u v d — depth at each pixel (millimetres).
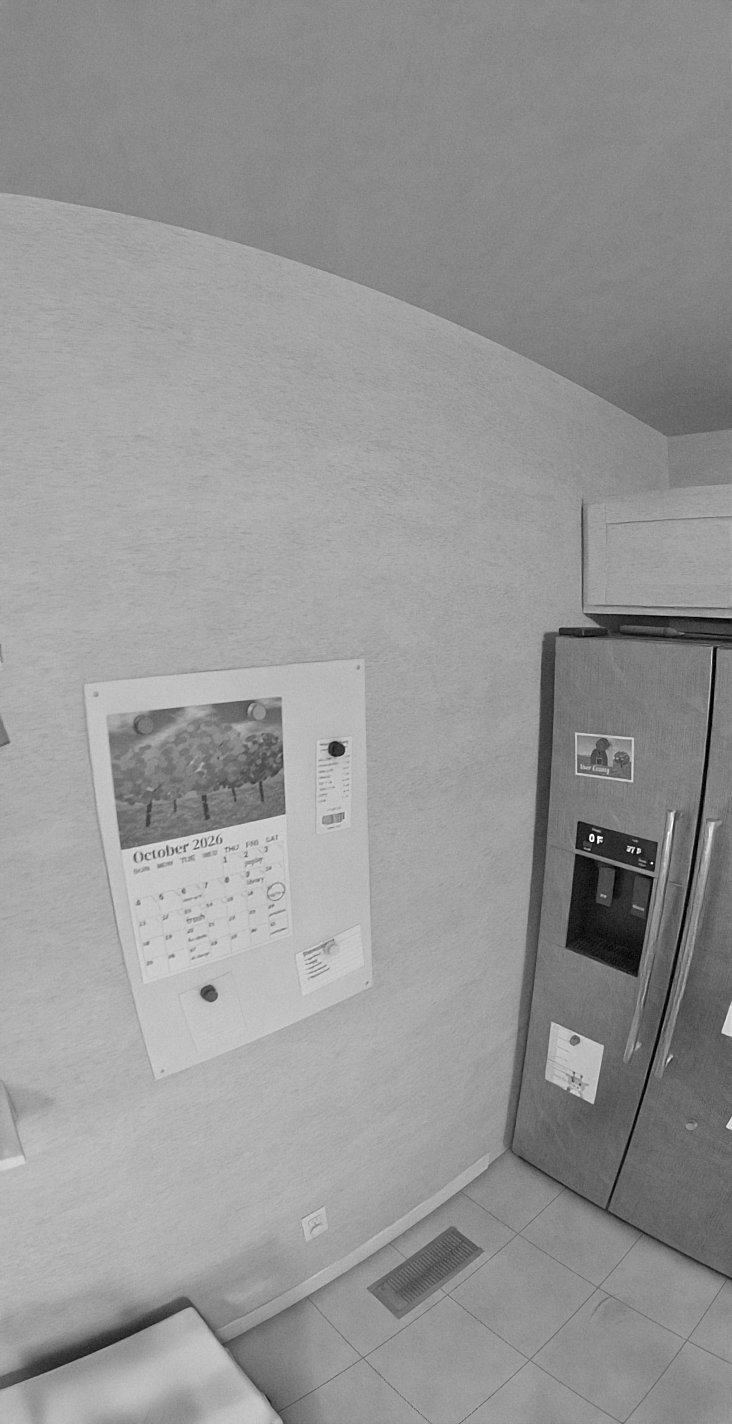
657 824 1182
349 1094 1167
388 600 1062
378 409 986
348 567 994
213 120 469
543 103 450
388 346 978
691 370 1205
